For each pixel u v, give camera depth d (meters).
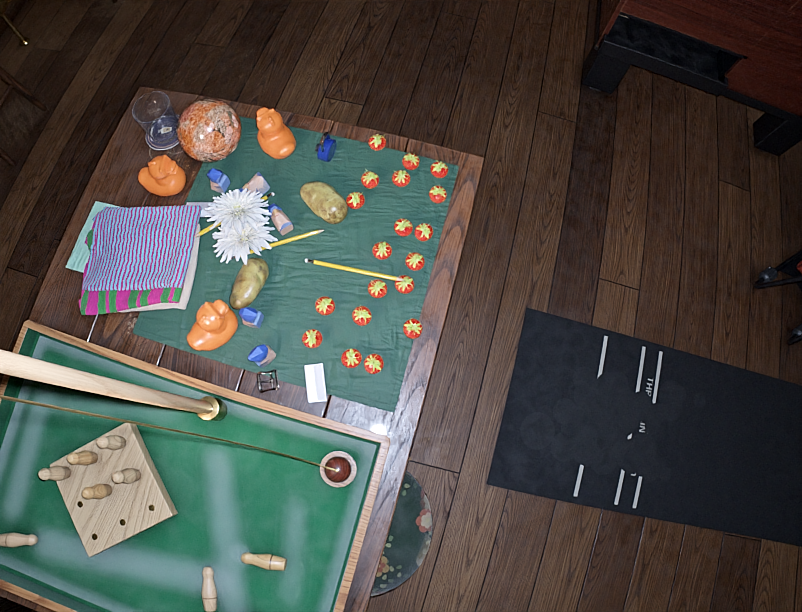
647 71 1.975
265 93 1.864
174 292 0.866
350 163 0.980
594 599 1.418
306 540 0.780
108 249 0.890
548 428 1.559
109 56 1.913
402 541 1.039
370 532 0.804
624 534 1.476
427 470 1.520
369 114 1.848
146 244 0.890
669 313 1.679
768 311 1.696
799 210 1.825
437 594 1.418
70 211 1.712
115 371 0.841
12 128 1.809
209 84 1.873
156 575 0.751
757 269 1.741
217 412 0.780
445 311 0.909
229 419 0.828
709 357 1.641
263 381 0.852
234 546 0.772
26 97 1.718
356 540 0.750
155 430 0.817
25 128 1.809
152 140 0.986
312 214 0.949
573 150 1.839
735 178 1.848
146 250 0.889
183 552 0.765
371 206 0.957
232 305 0.851
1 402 0.782
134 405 0.827
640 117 1.902
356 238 0.939
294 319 0.895
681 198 1.807
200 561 0.762
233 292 0.854
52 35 1.948
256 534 0.779
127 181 0.961
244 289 0.847
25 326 0.818
